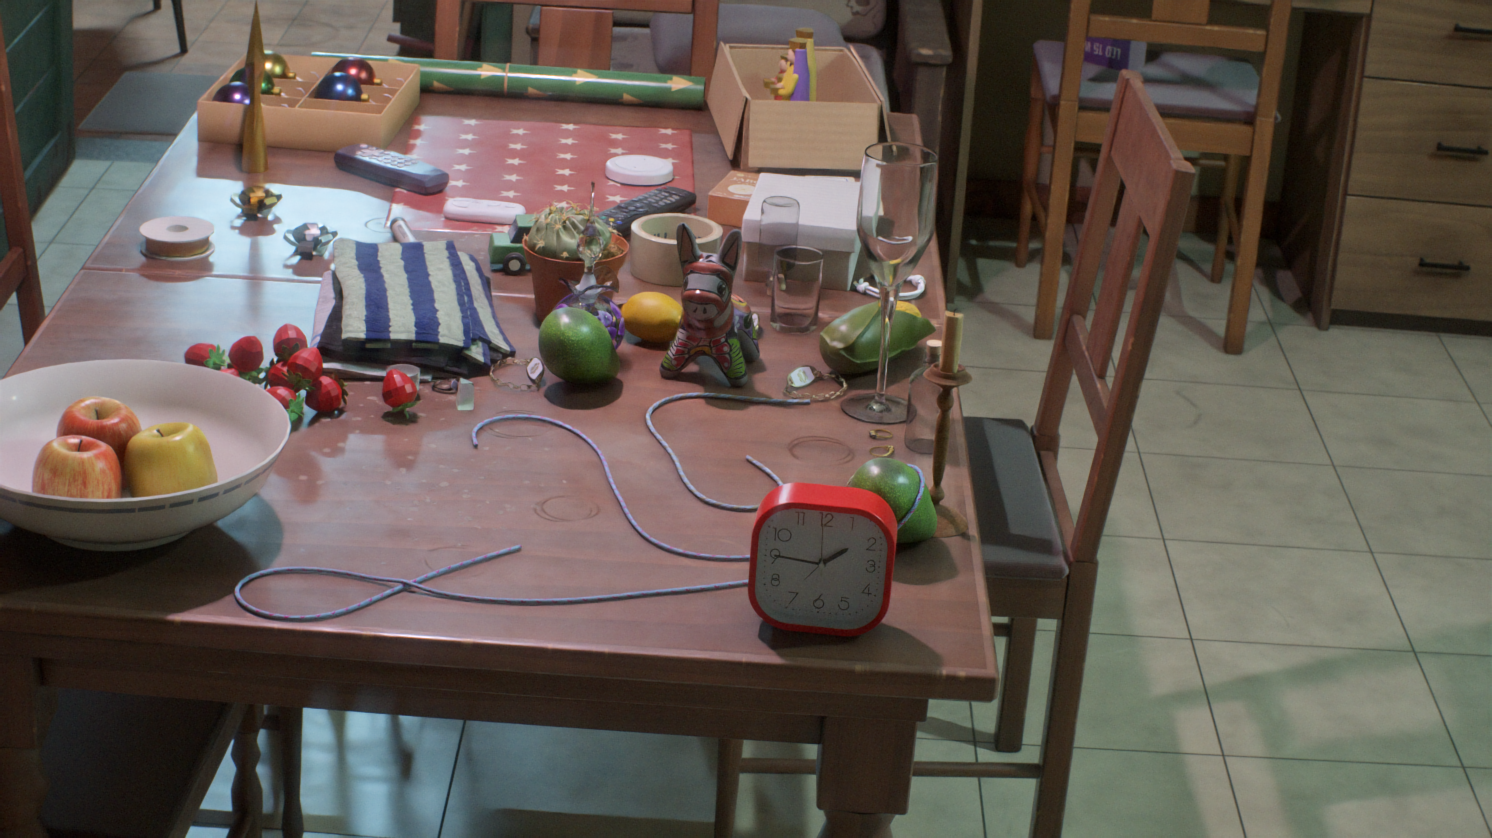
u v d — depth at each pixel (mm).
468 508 2252
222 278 2717
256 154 3029
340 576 2121
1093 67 4873
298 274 2741
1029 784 3383
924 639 2086
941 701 3571
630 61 4838
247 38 6374
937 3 4783
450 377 2509
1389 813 3359
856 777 2158
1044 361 4735
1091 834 3278
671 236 2841
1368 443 4485
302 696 2170
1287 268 5291
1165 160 2841
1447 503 4274
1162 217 2799
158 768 2421
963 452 2426
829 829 2208
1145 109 2982
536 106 3339
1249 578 3974
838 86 3372
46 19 5122
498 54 5343
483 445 2374
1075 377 4675
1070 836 3271
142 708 2519
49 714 2204
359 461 2325
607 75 3350
